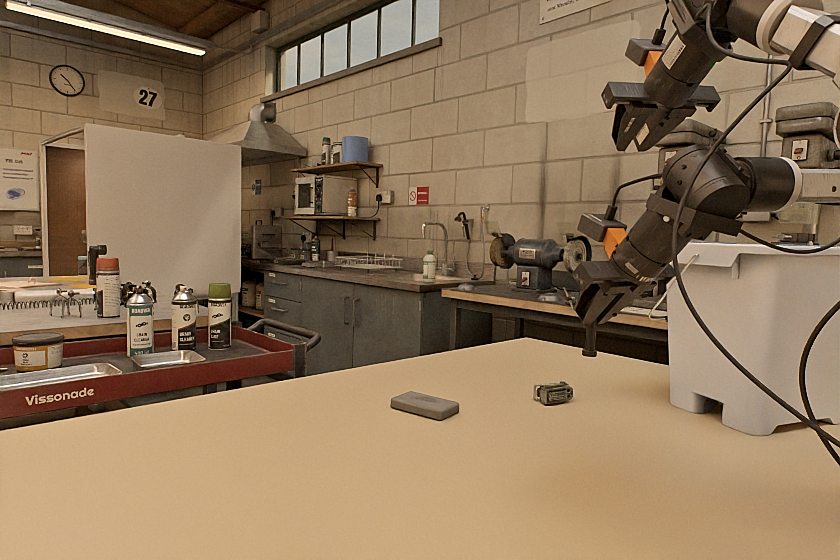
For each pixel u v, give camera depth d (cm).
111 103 573.1
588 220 68.0
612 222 67.8
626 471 79.9
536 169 301.1
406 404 102.6
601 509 68.5
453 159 346.8
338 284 341.0
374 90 402.9
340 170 430.6
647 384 128.4
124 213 344.1
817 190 57.3
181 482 72.3
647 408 110.1
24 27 514.6
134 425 92.3
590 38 274.1
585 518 66.2
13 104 517.6
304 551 57.7
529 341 176.5
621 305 69.3
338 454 82.9
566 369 140.6
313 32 481.6
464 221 332.8
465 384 123.7
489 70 322.7
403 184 382.9
